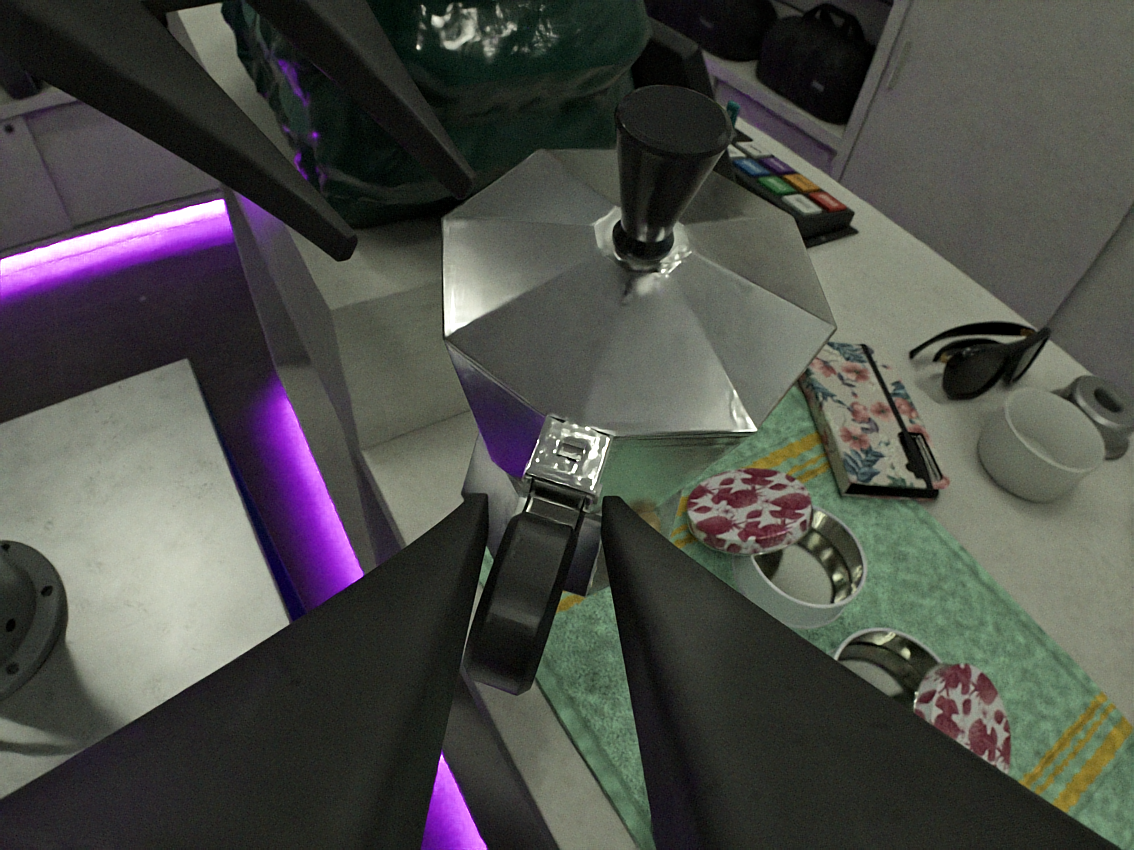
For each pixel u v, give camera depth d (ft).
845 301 2.149
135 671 1.297
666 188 0.431
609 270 0.498
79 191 6.016
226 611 1.394
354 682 0.229
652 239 0.487
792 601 1.328
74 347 5.679
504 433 0.591
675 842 0.191
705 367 0.481
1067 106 3.620
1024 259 4.248
